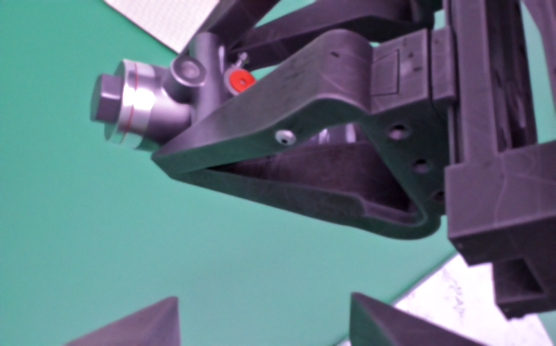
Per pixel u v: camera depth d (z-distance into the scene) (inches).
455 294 25.86
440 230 27.39
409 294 24.45
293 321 21.81
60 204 18.66
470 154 5.70
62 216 18.58
